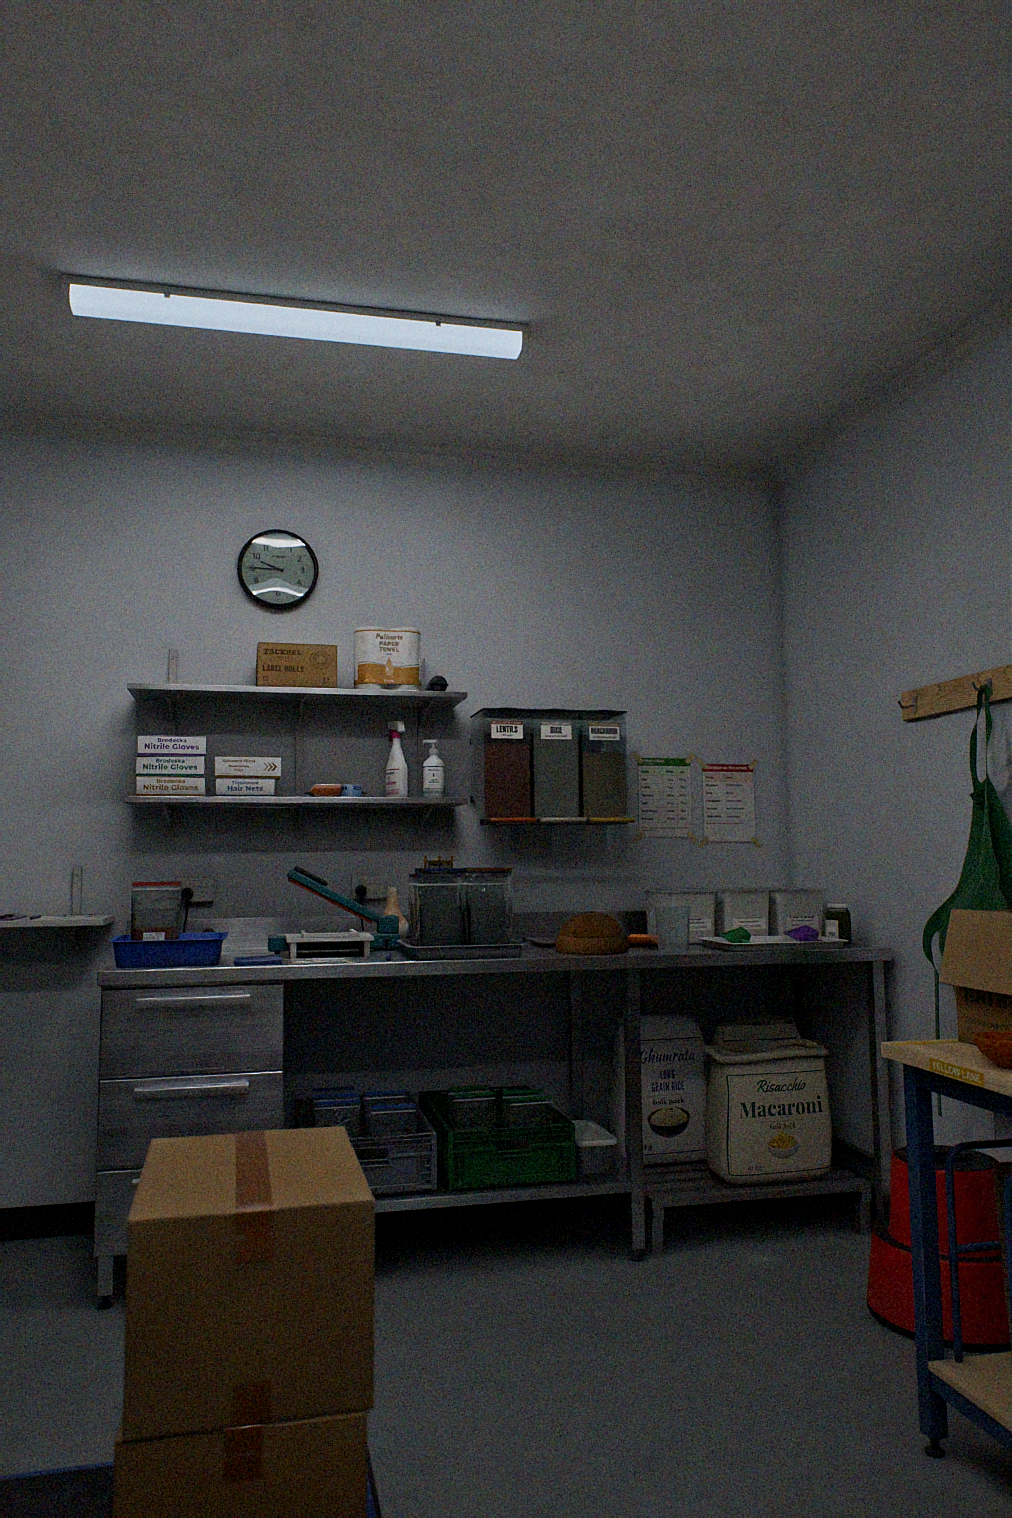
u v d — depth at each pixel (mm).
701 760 4107
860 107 2183
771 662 4214
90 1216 3484
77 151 2298
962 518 3167
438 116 2197
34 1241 3418
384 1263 3199
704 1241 3360
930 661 3307
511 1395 2408
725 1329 2735
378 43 2001
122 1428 1369
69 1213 3472
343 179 2396
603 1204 3716
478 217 2540
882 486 3574
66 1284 3067
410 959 3168
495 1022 3842
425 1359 2584
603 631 4071
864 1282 3031
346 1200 1466
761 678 4198
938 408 3287
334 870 3766
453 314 2988
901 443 3472
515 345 3039
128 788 3638
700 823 4086
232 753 3725
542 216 2538
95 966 3564
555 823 3691
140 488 3739
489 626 3973
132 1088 2929
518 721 3697
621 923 3959
